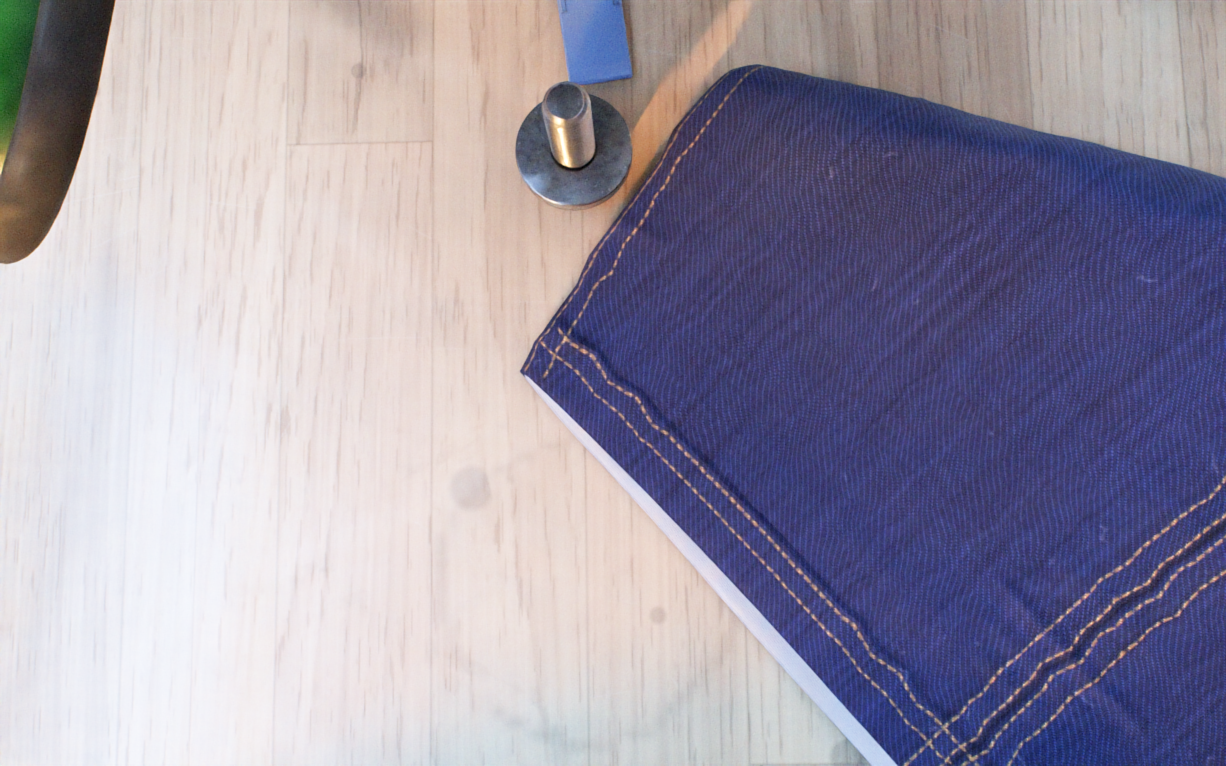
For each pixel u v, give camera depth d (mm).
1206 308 300
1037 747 304
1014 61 341
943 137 312
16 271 343
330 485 332
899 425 322
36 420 337
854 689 314
